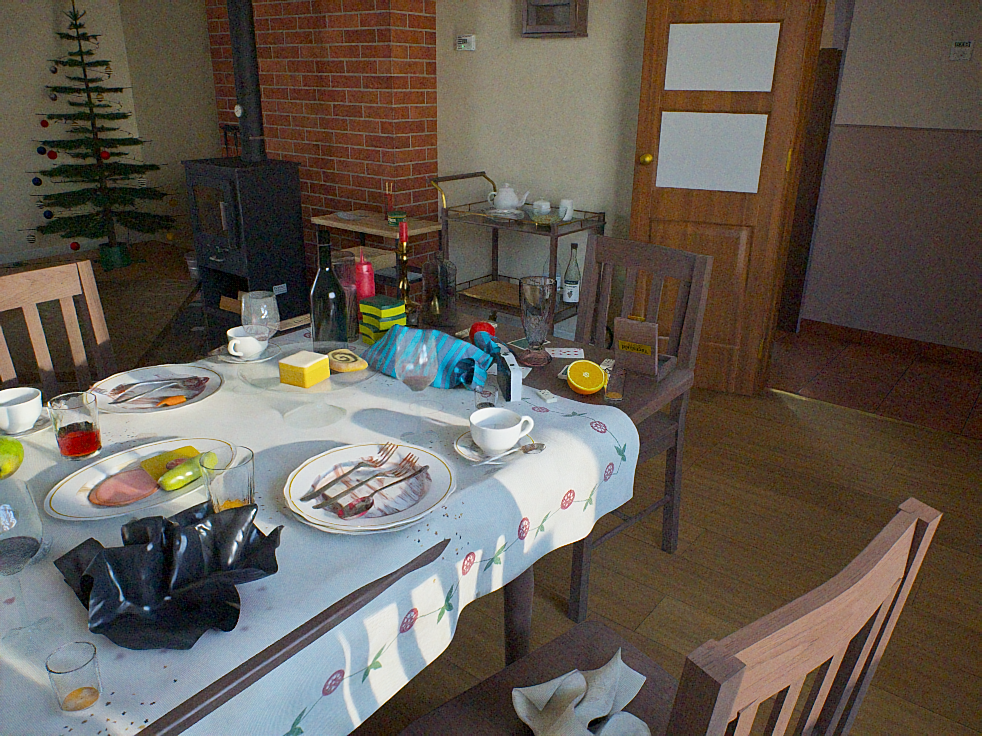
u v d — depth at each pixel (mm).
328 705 907
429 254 4446
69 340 1852
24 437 1305
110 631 818
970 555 2324
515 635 1425
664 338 3523
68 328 1848
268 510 1098
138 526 886
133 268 5558
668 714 1145
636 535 2400
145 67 5879
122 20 5897
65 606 892
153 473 1169
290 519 1077
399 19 3854
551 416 1402
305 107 4363
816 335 4316
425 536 1018
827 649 709
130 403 1428
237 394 1493
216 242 4190
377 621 935
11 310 4547
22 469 1201
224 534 956
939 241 3830
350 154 4241
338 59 4098
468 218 3723
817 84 3920
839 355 4005
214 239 4194
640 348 1546
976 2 3476
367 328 1758
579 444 1287
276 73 4439
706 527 2448
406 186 4168
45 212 5032
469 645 1925
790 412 3308
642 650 1917
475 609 2056
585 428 1330
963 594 2146
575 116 3698
